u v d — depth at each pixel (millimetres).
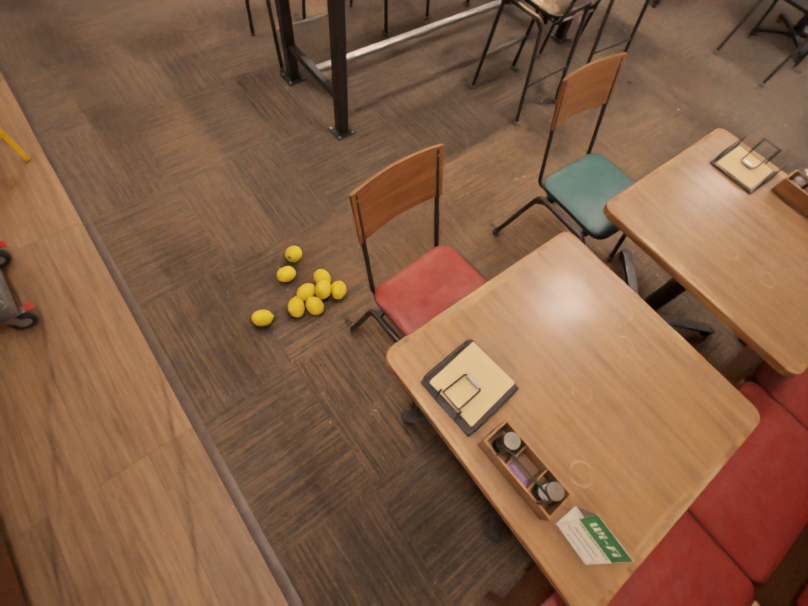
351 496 1638
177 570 1479
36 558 1455
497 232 2270
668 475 1051
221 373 1802
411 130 2578
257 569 1503
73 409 1680
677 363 1194
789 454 1399
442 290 1538
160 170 2254
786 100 3104
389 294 1526
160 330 1860
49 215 2065
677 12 3514
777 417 1462
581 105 1746
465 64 2921
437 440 1765
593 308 1249
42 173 2171
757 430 1428
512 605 1306
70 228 2044
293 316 1919
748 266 1380
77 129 2324
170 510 1558
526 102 2803
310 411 1767
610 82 1739
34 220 2044
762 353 1254
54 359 1760
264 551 1527
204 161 2311
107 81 2511
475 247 2230
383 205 1351
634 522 994
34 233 2013
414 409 1814
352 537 1576
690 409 1135
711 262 1372
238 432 1702
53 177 2167
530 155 2582
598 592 922
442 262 1605
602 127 2765
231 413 1733
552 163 2569
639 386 1151
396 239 2203
